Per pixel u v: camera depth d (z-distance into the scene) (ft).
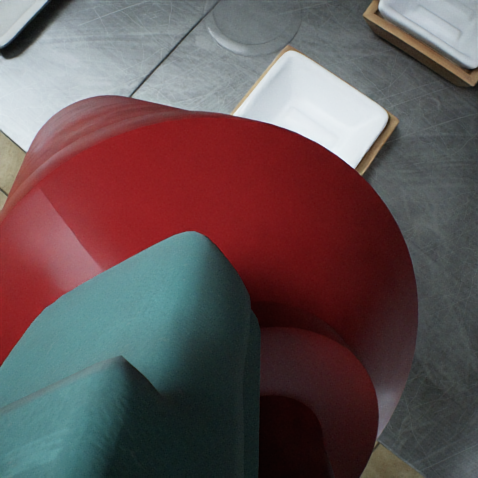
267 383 0.233
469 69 1.367
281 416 0.225
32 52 1.544
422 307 1.385
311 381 0.239
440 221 1.419
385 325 0.305
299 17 1.529
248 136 0.289
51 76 1.528
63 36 1.548
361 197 0.312
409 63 1.494
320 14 1.528
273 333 0.229
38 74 1.531
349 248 0.292
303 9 1.532
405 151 1.453
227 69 1.509
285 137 0.298
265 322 0.231
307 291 0.264
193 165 0.274
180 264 0.174
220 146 0.282
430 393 1.349
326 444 0.249
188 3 1.549
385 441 1.334
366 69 1.495
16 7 1.559
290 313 0.246
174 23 1.540
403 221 1.423
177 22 1.540
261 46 1.517
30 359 0.166
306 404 0.240
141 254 0.206
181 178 0.270
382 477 4.075
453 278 1.394
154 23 1.542
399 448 1.330
